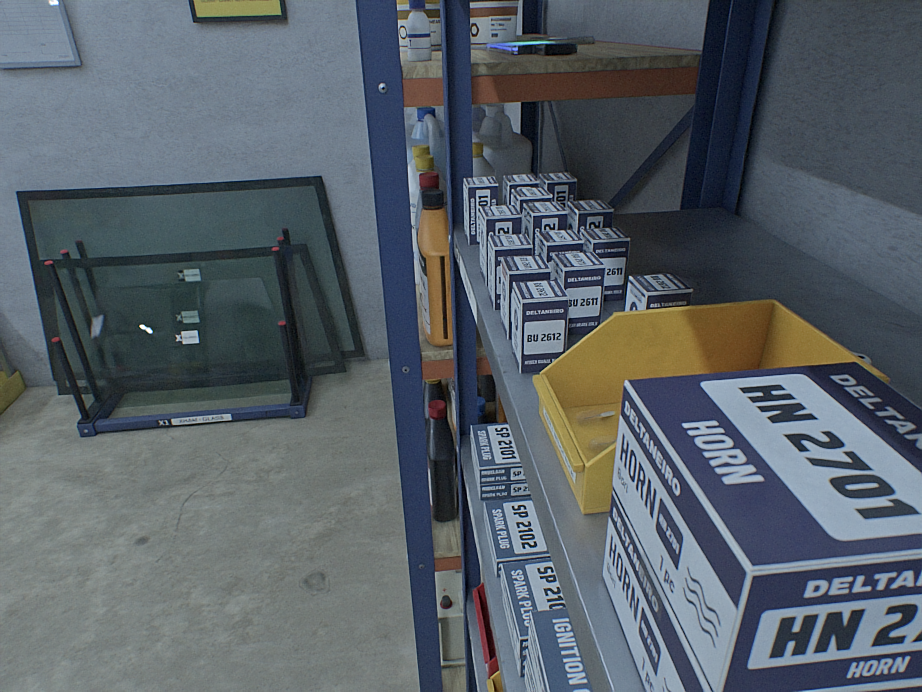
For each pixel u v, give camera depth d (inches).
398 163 33.53
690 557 8.23
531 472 16.06
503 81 32.36
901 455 8.38
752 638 7.29
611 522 11.52
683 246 29.72
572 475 14.49
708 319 16.79
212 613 69.53
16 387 111.42
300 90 96.94
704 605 7.92
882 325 21.83
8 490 89.20
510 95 32.71
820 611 7.19
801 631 7.32
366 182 104.55
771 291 24.72
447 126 30.45
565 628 21.29
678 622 8.80
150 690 61.74
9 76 91.77
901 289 24.01
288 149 100.74
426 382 53.79
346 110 99.02
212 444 97.47
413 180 45.84
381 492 86.42
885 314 22.60
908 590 7.17
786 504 7.61
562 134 69.08
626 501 10.63
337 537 79.14
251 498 86.12
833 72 26.74
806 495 7.74
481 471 34.18
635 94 33.41
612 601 11.82
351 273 111.65
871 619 7.35
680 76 33.25
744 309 16.79
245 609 69.86
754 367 17.73
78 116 95.17
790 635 7.34
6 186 98.60
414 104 32.38
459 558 47.83
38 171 98.11
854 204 26.10
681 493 8.36
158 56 92.69
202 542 79.09
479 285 26.15
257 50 93.77
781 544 7.05
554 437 15.92
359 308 114.95
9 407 108.81
